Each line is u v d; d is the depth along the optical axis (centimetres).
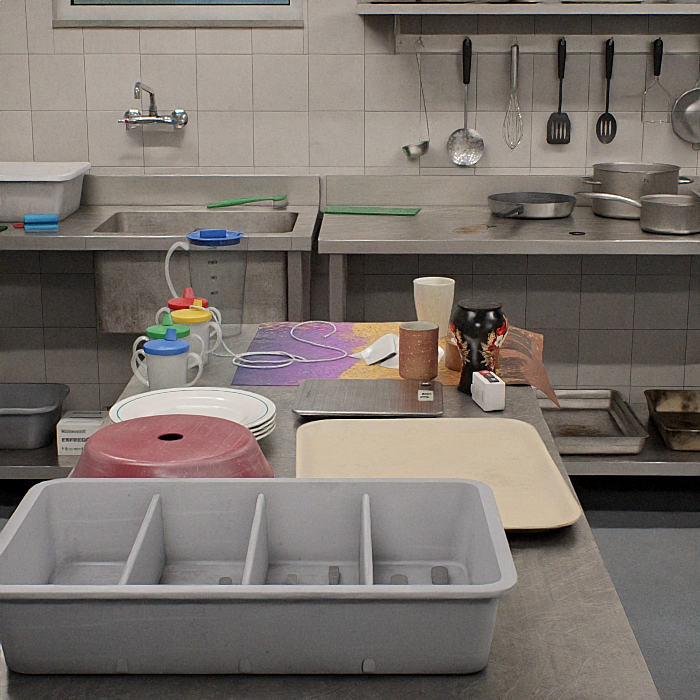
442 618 133.2
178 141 450.2
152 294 403.7
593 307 461.1
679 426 438.0
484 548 147.5
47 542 157.3
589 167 450.0
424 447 203.5
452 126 447.5
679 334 462.8
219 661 134.9
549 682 134.1
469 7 411.1
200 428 182.0
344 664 135.0
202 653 134.6
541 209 419.6
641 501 435.7
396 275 459.7
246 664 134.9
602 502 434.8
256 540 146.0
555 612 149.5
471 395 232.0
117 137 450.2
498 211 426.3
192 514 161.0
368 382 233.1
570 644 142.1
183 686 133.3
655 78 437.5
